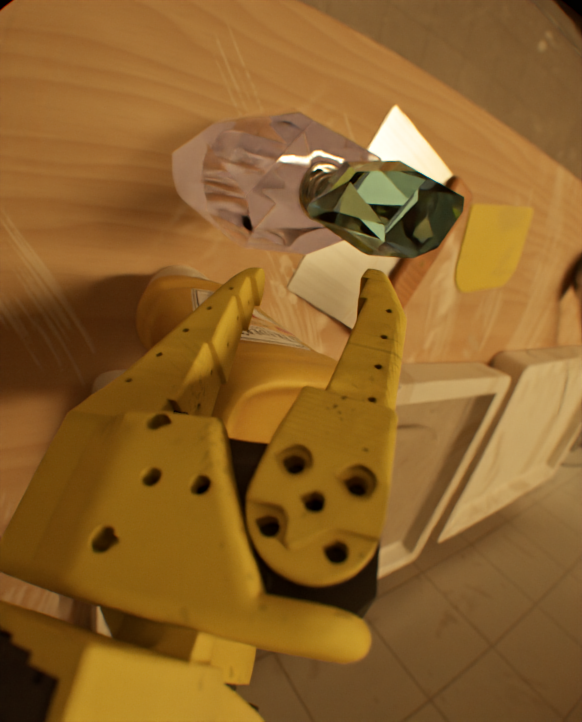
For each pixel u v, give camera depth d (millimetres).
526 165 370
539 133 1648
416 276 325
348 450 59
